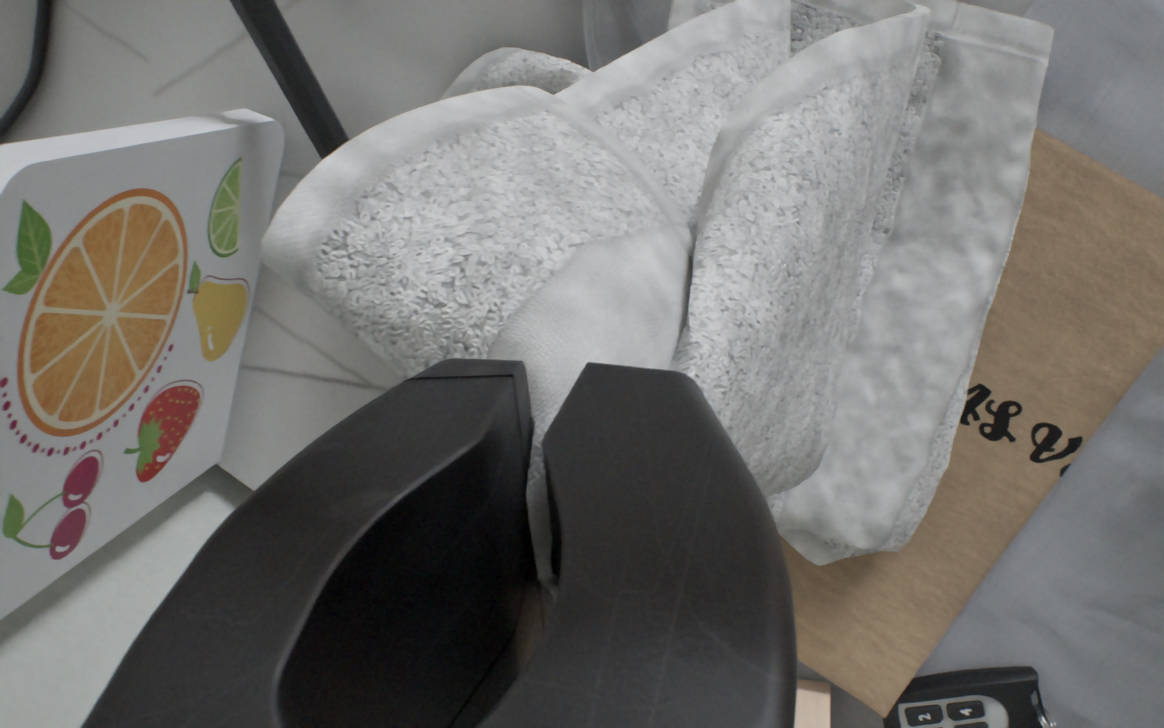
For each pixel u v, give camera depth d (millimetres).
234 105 402
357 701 120
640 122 269
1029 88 327
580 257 182
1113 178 340
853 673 405
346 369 427
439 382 148
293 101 363
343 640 115
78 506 352
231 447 450
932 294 349
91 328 321
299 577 110
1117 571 383
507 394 147
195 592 109
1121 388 359
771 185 211
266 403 440
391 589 125
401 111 389
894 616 398
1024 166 337
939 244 346
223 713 97
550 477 125
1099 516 379
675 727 93
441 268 179
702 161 271
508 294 174
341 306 184
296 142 402
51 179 278
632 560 110
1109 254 347
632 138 264
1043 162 343
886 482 362
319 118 369
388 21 380
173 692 99
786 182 212
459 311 175
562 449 130
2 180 263
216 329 404
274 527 117
